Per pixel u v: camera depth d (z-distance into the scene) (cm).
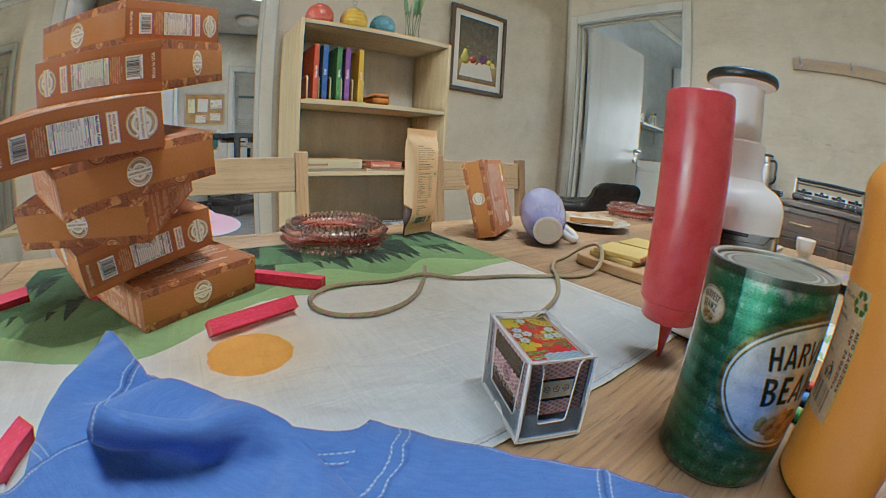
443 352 28.7
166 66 22.2
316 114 194.5
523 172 131.3
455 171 114.0
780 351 13.0
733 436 14.5
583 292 43.2
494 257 56.0
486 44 246.4
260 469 14.9
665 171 25.1
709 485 15.2
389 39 178.9
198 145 27.0
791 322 12.6
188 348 25.5
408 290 41.2
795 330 12.6
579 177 317.6
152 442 12.2
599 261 50.8
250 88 808.9
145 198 24.3
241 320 28.7
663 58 393.4
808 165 164.2
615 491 15.5
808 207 138.0
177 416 15.2
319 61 168.9
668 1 216.6
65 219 18.6
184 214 30.4
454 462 17.4
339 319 33.1
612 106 318.1
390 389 23.7
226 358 25.1
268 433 15.7
